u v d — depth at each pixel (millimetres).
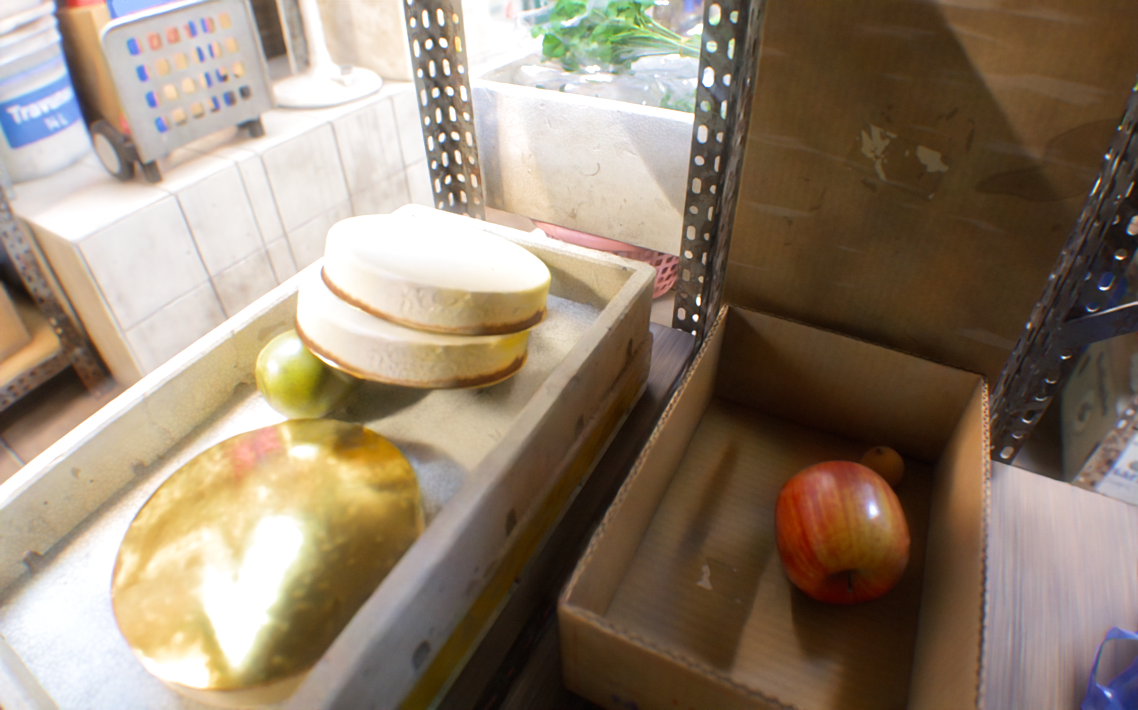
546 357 506
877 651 381
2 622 306
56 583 333
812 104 418
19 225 961
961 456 427
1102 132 338
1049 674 399
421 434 438
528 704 364
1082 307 452
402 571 298
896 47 372
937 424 480
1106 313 440
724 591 419
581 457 465
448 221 589
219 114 1122
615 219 661
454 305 407
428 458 421
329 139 1354
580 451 458
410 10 563
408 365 392
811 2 382
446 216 595
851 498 374
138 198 1038
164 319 1117
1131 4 293
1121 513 506
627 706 341
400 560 324
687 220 586
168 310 1120
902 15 360
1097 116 335
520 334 451
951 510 408
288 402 411
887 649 382
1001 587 458
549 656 389
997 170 382
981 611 295
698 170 552
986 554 322
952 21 348
